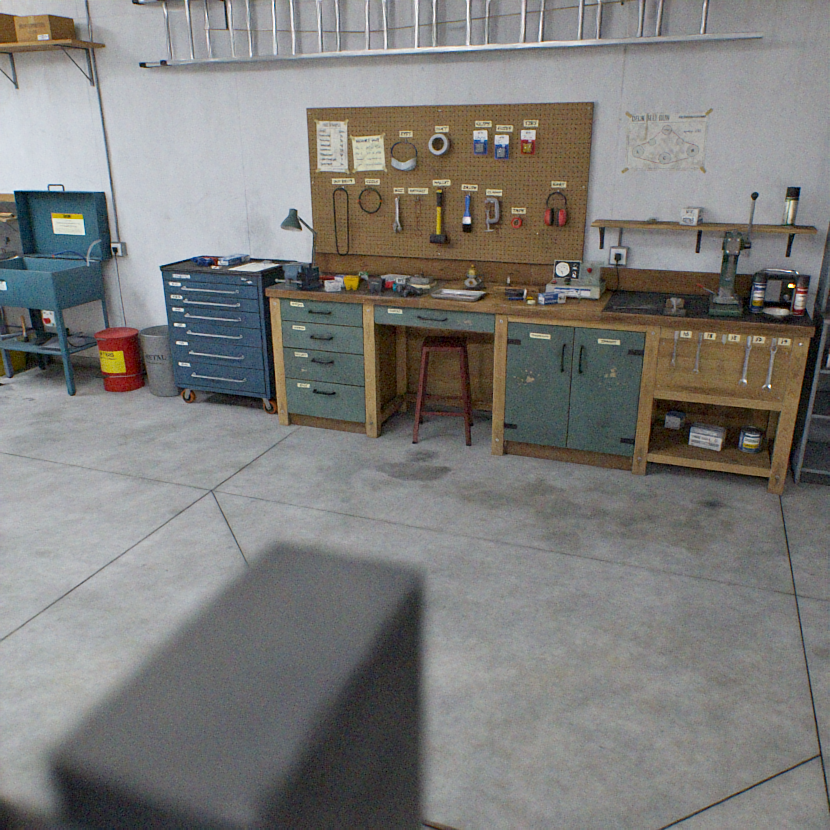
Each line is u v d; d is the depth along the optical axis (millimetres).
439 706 2519
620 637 2852
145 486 4106
